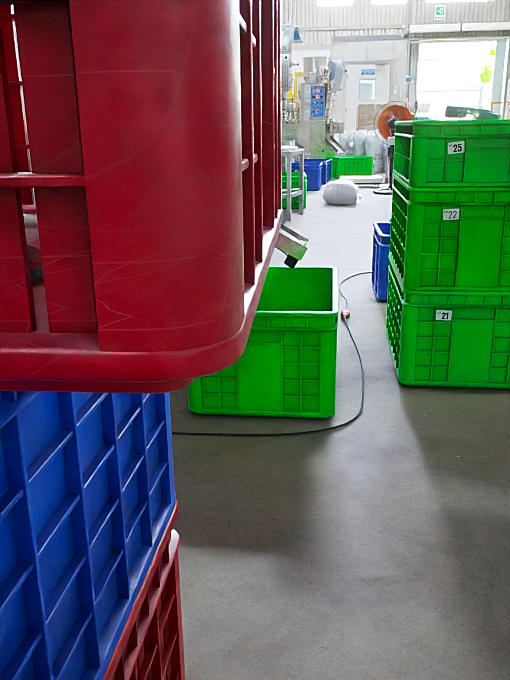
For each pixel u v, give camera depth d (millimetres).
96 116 195
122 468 569
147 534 630
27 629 393
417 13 20050
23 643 385
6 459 361
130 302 211
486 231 1904
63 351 218
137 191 200
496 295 1949
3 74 204
